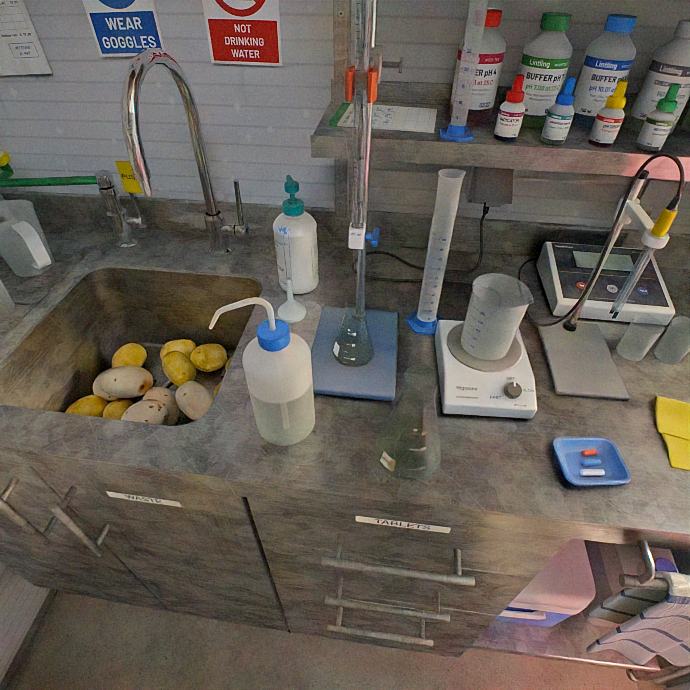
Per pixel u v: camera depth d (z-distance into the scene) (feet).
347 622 3.017
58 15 2.271
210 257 2.822
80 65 2.434
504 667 3.631
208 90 2.443
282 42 2.234
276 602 2.908
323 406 1.949
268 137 2.583
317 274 2.534
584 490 1.654
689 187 2.444
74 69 2.453
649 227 1.623
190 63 2.358
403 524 1.819
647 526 1.550
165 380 2.928
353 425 1.875
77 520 2.346
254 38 2.221
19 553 2.994
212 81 2.408
